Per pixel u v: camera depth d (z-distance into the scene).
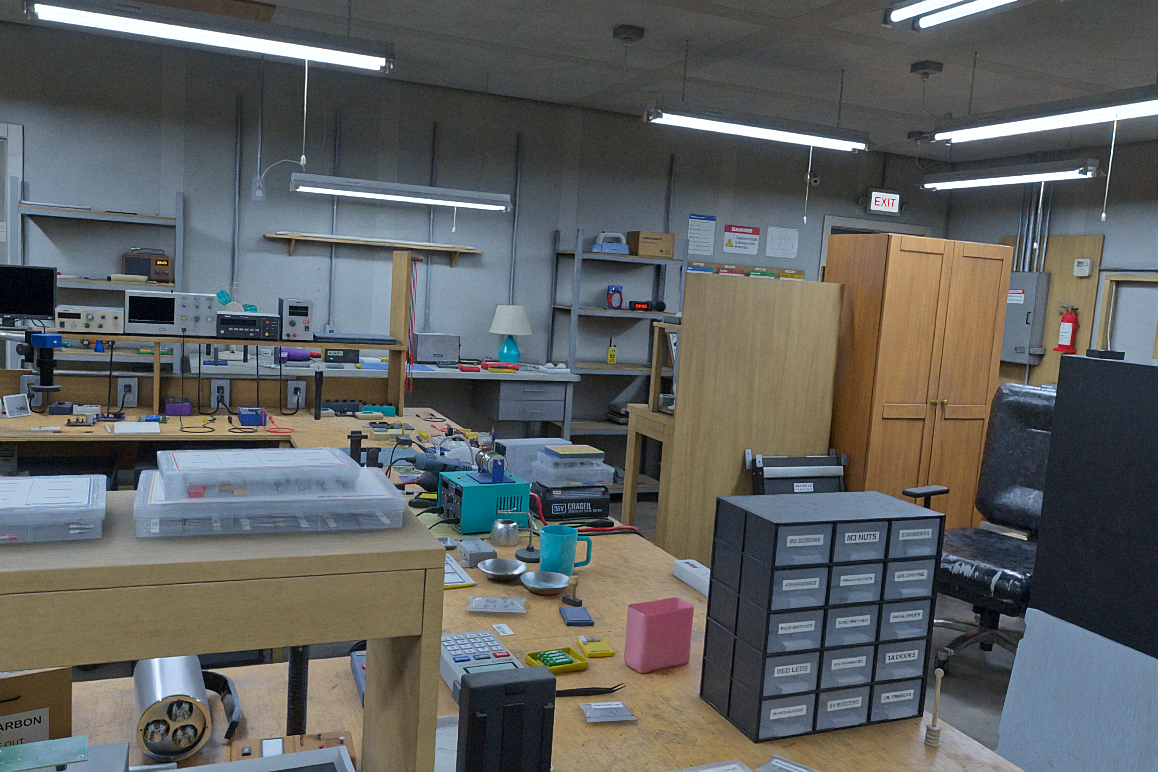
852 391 4.687
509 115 6.093
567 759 1.230
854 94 5.303
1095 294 6.387
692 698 1.438
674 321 4.505
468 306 6.153
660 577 2.023
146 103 5.265
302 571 0.779
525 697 1.020
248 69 5.448
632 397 6.717
